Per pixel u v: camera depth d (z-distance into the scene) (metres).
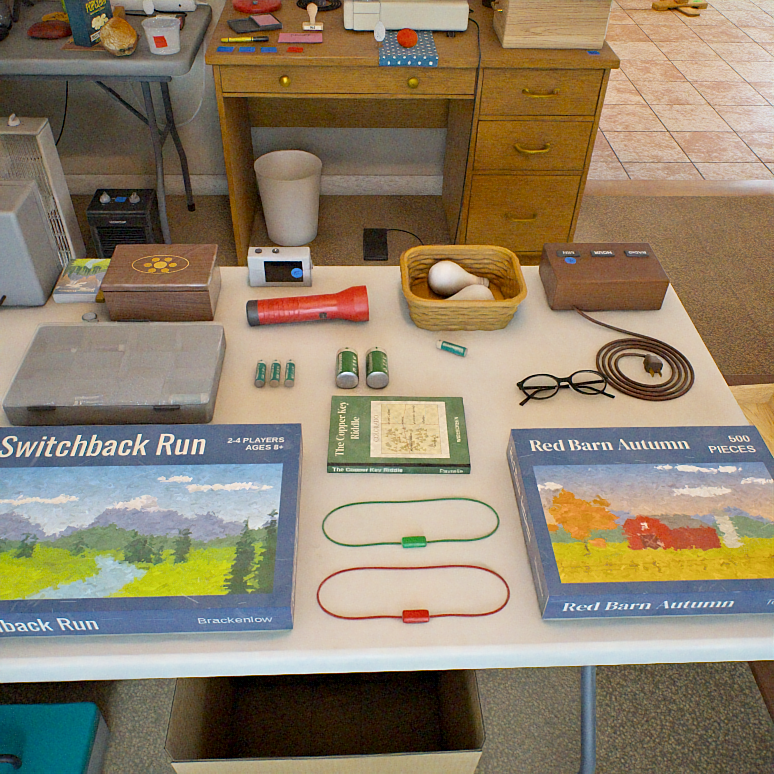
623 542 0.852
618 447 0.962
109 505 0.872
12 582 0.794
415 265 1.286
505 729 1.480
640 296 1.249
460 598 0.855
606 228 2.925
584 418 1.078
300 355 1.165
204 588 0.794
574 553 0.839
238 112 2.528
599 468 0.934
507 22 2.164
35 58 2.082
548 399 1.105
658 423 1.074
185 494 0.887
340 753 1.435
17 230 1.134
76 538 0.837
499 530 0.927
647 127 3.649
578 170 2.425
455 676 1.239
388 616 0.833
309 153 2.720
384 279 1.325
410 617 0.827
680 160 3.388
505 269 1.289
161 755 1.427
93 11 2.127
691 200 3.111
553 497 0.898
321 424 1.055
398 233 2.858
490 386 1.123
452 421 1.047
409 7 2.241
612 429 0.986
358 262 2.703
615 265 1.259
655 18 4.955
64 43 2.177
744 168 3.345
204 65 2.652
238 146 2.520
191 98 2.788
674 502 0.897
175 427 0.968
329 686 1.532
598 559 0.834
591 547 0.846
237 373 1.131
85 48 2.142
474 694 1.075
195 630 0.805
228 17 2.361
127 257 1.220
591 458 0.946
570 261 1.264
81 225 2.843
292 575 0.809
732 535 0.863
